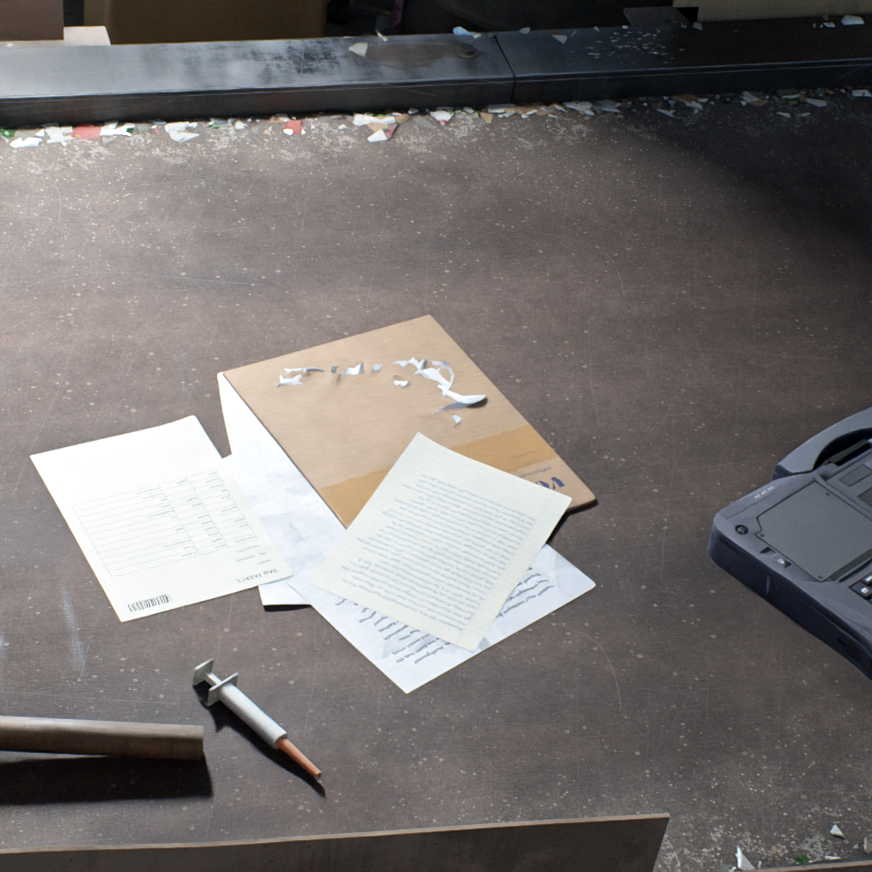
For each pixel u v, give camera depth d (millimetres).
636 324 2274
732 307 2311
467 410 2142
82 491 2010
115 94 2410
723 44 2615
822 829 1818
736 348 2262
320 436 2091
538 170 2454
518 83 2525
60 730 1768
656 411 2177
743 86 2603
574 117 2537
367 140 2460
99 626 1894
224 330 2197
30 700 1827
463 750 1837
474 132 2494
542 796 1811
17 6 2459
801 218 2440
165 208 2330
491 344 2225
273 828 1759
